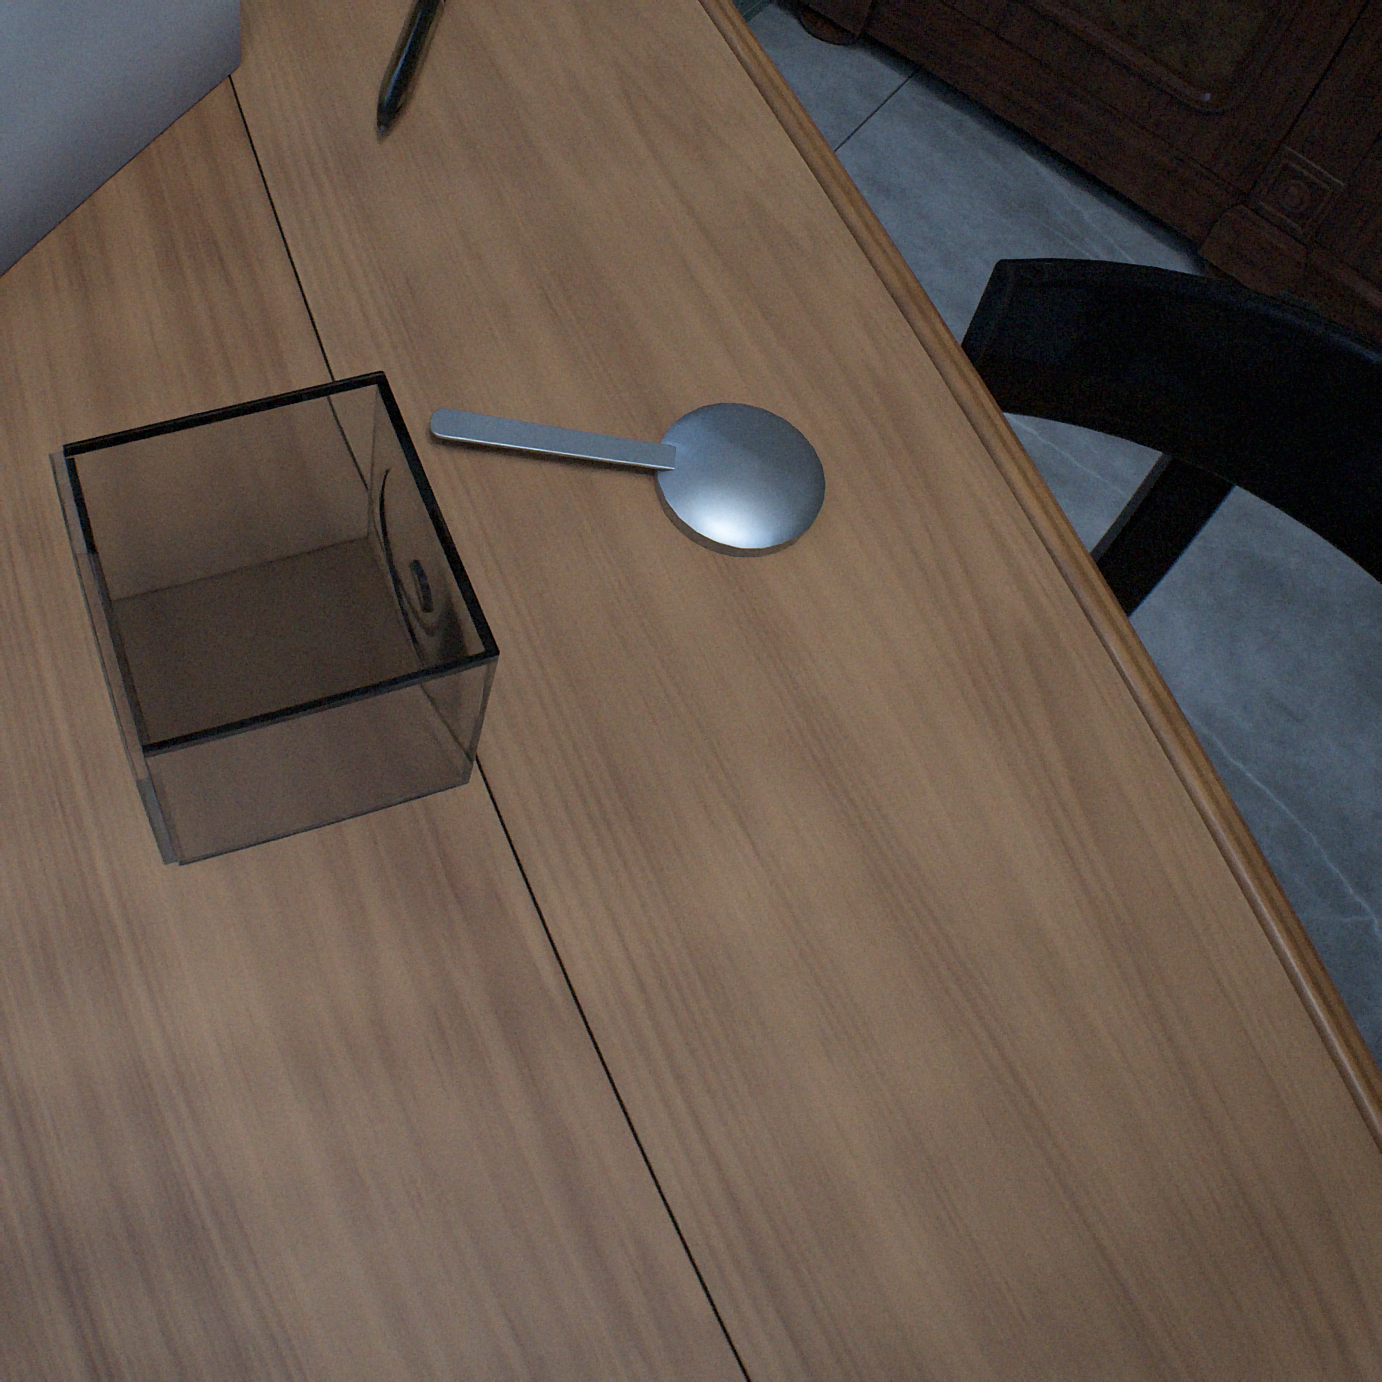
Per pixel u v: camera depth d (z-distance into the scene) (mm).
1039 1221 299
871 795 371
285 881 333
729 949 339
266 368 429
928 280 1544
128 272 443
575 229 482
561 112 517
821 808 367
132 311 434
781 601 406
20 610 366
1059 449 1425
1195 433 542
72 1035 298
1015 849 365
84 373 417
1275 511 1415
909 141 1680
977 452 449
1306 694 1277
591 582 401
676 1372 268
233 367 427
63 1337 251
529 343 450
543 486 418
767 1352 273
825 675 392
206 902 326
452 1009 319
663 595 401
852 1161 306
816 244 495
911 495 435
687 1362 270
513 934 334
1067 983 342
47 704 351
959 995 337
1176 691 1263
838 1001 333
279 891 331
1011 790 377
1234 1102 322
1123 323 508
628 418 438
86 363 419
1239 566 1364
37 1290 257
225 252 454
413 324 448
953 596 414
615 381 446
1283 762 1226
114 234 451
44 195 434
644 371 450
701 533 409
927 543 425
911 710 389
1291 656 1303
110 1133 285
